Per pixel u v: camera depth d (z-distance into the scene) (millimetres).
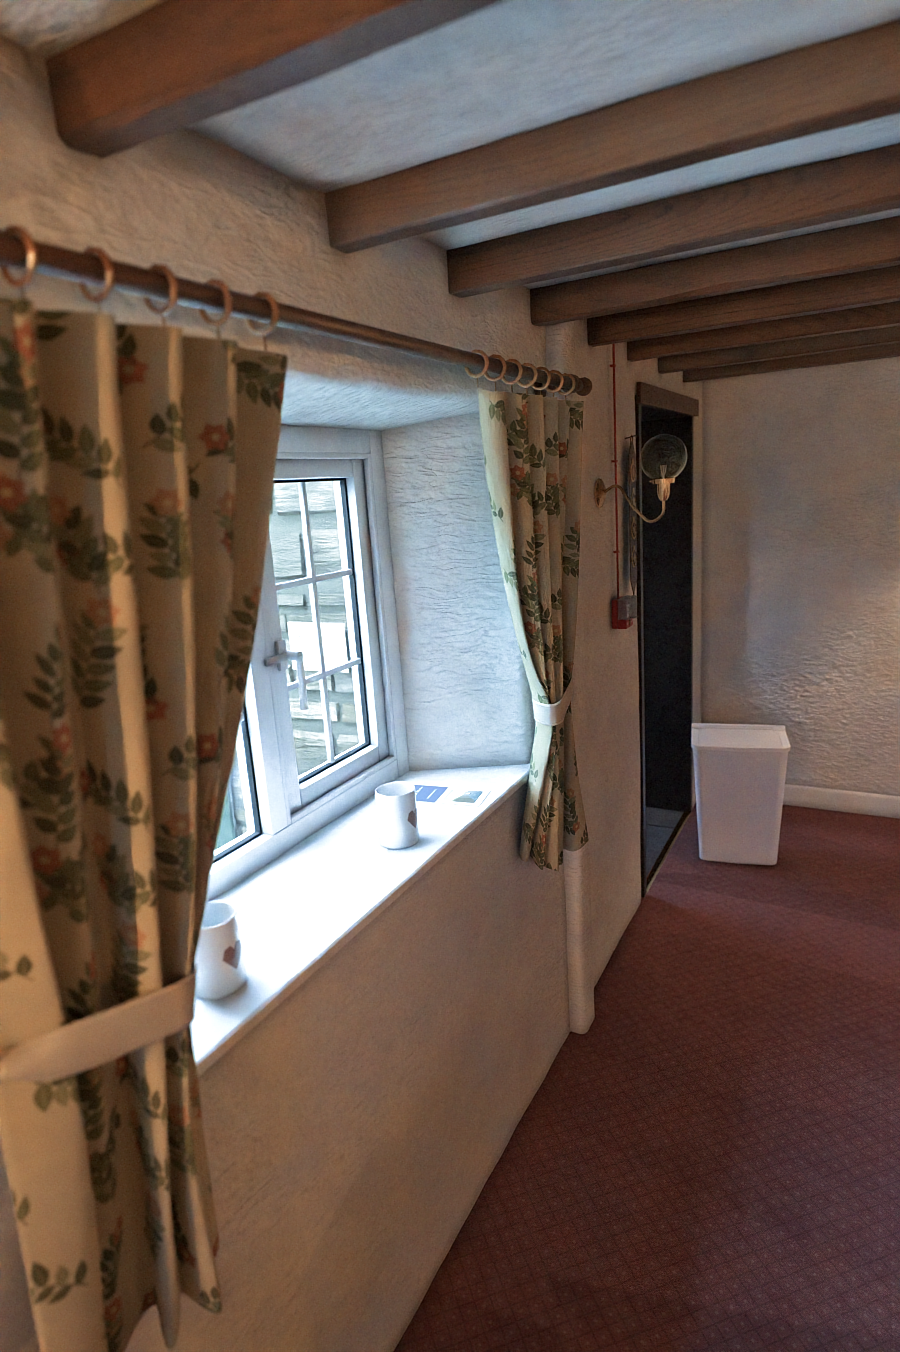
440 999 1731
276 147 1074
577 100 1003
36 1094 786
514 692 2079
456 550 1990
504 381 1677
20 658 738
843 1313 1638
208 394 890
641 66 930
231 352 887
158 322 978
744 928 3033
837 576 3762
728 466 3882
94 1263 839
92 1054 811
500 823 1968
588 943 2494
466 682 2069
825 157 1255
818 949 2869
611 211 1428
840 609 3787
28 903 734
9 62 797
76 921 805
